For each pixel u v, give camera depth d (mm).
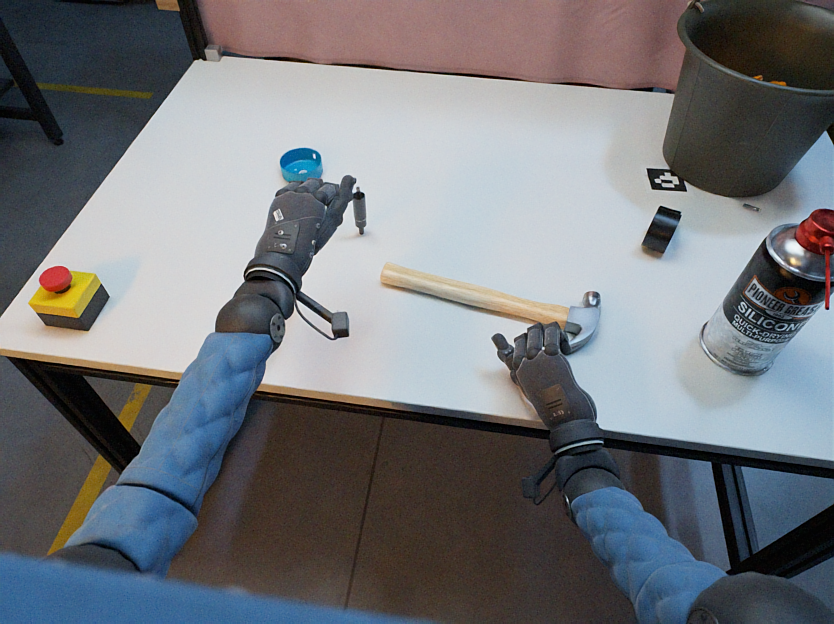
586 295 860
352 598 1348
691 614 378
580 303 879
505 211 1008
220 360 542
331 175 1068
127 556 416
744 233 977
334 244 955
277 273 630
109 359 810
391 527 1451
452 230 978
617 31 1173
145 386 1702
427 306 873
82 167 2345
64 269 810
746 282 723
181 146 1120
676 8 1135
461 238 966
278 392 800
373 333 841
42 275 802
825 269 613
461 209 1011
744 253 948
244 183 1052
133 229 975
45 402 1668
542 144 1131
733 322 758
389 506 1484
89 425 1021
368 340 833
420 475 1537
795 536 1018
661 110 1208
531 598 1350
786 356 820
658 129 1165
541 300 882
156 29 3084
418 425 1629
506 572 1386
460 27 1219
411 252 945
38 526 1447
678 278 912
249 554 1408
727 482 1297
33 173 2320
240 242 957
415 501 1493
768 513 1479
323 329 845
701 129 969
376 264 927
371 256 938
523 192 1041
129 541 421
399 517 1467
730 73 852
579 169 1083
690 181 1049
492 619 1322
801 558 1007
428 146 1125
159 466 466
